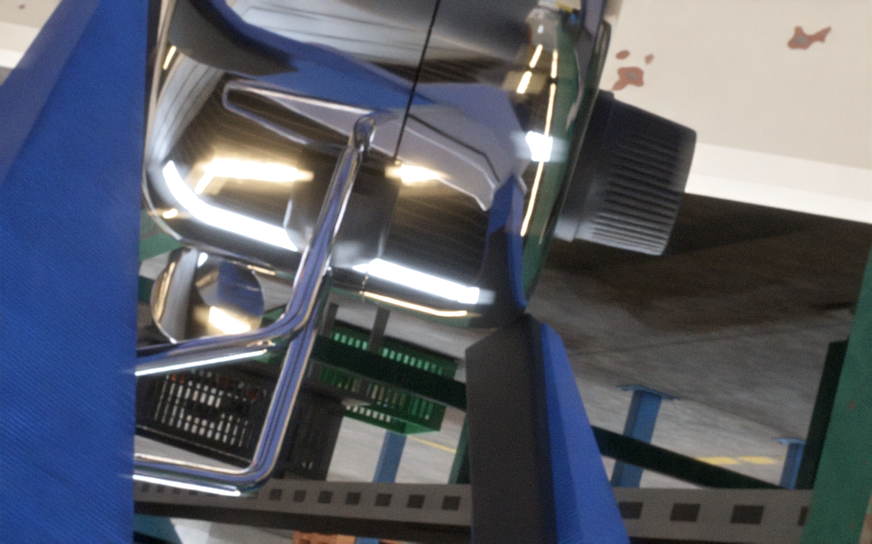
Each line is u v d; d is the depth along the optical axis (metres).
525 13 0.153
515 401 0.172
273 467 0.150
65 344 0.118
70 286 0.122
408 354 7.135
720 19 0.500
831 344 4.914
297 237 0.159
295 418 6.265
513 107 0.154
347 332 7.084
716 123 0.501
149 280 4.333
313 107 0.156
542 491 0.164
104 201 0.131
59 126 0.131
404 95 0.154
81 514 0.111
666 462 4.696
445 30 0.153
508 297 0.165
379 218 0.156
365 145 0.156
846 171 0.487
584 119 0.156
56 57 0.140
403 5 0.153
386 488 2.360
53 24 0.150
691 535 1.682
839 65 0.488
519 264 0.162
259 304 0.184
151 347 0.138
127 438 0.118
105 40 0.142
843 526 1.313
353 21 0.153
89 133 0.134
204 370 6.187
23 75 0.143
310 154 0.157
